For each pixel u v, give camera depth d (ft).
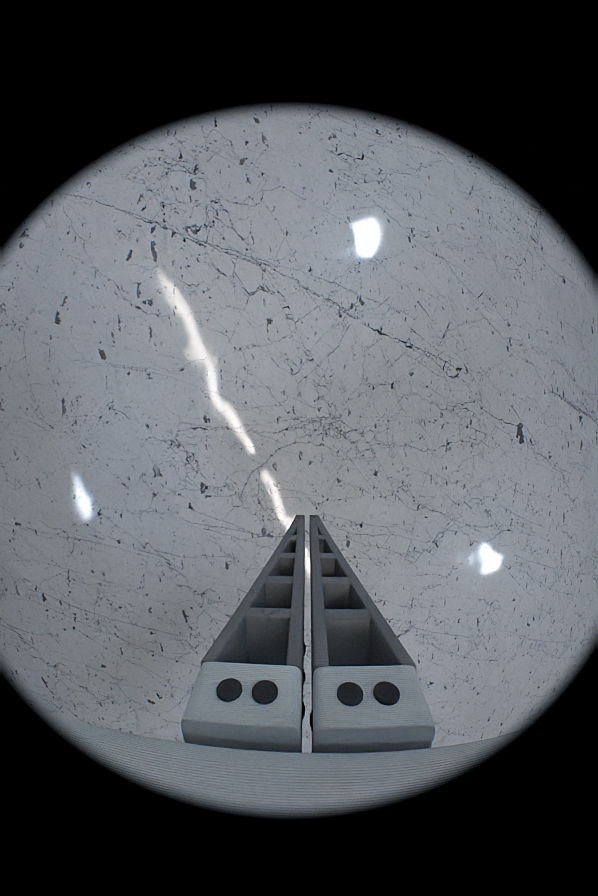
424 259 0.855
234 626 0.215
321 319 0.812
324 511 0.873
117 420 0.735
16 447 0.689
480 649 1.070
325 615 0.227
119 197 0.670
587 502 1.115
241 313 0.768
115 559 0.768
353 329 0.833
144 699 0.823
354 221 0.800
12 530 0.705
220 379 0.776
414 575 0.961
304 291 0.795
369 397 0.864
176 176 0.692
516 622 1.096
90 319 0.695
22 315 0.658
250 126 0.709
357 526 0.899
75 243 0.664
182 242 0.718
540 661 1.175
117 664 0.796
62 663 0.763
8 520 0.700
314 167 0.760
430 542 0.960
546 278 0.960
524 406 0.986
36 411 0.691
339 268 0.807
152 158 0.671
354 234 0.804
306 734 0.951
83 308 0.689
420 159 0.818
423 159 0.820
